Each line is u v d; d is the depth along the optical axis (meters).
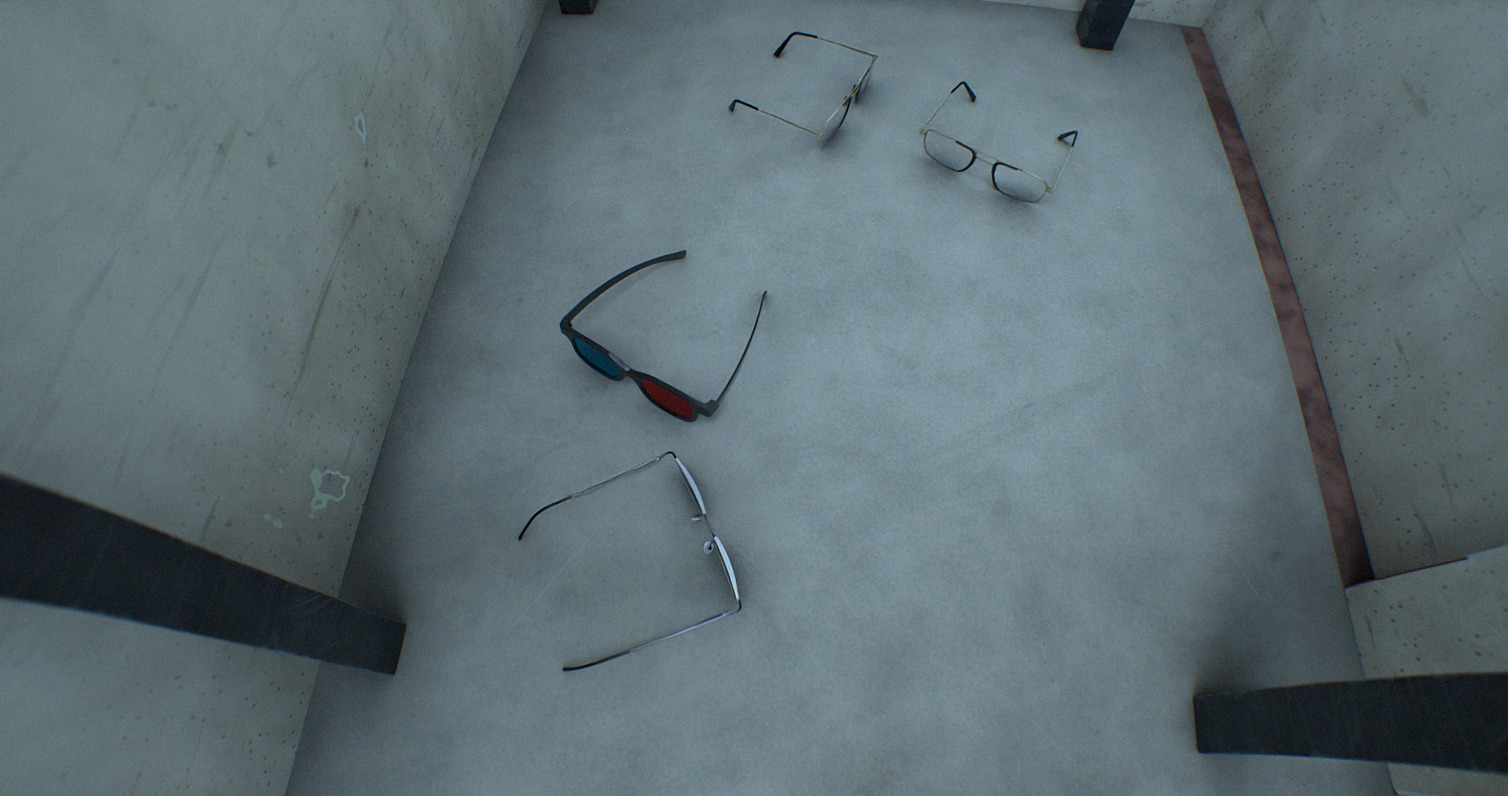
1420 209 0.492
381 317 0.575
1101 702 0.482
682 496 0.566
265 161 0.416
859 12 0.830
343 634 0.436
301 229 0.460
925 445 0.578
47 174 0.279
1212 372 0.599
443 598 0.533
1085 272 0.650
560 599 0.531
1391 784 0.445
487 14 0.700
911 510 0.554
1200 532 0.535
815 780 0.469
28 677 0.286
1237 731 0.422
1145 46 0.801
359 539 0.555
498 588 0.536
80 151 0.293
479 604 0.530
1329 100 0.594
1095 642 0.502
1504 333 0.424
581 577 0.539
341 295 0.515
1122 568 0.526
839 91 0.765
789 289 0.649
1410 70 0.507
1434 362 0.473
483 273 0.669
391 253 0.581
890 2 0.839
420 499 0.569
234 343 0.406
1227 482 0.553
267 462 0.445
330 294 0.501
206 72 0.359
